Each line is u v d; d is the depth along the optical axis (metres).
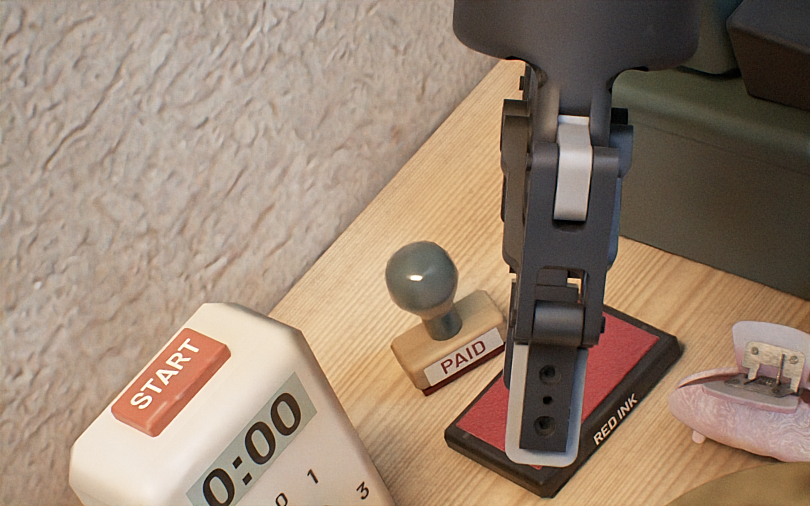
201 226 1.023
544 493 0.928
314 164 1.065
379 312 1.040
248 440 0.842
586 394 0.946
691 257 0.990
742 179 0.919
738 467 0.911
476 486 0.949
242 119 1.023
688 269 0.994
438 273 0.955
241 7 1.004
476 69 1.131
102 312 0.994
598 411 0.939
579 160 0.648
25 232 0.950
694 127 0.916
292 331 0.862
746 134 0.900
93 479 0.842
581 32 0.669
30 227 0.951
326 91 1.058
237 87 1.016
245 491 0.849
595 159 0.648
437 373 0.985
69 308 0.980
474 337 0.983
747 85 0.897
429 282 0.954
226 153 1.022
